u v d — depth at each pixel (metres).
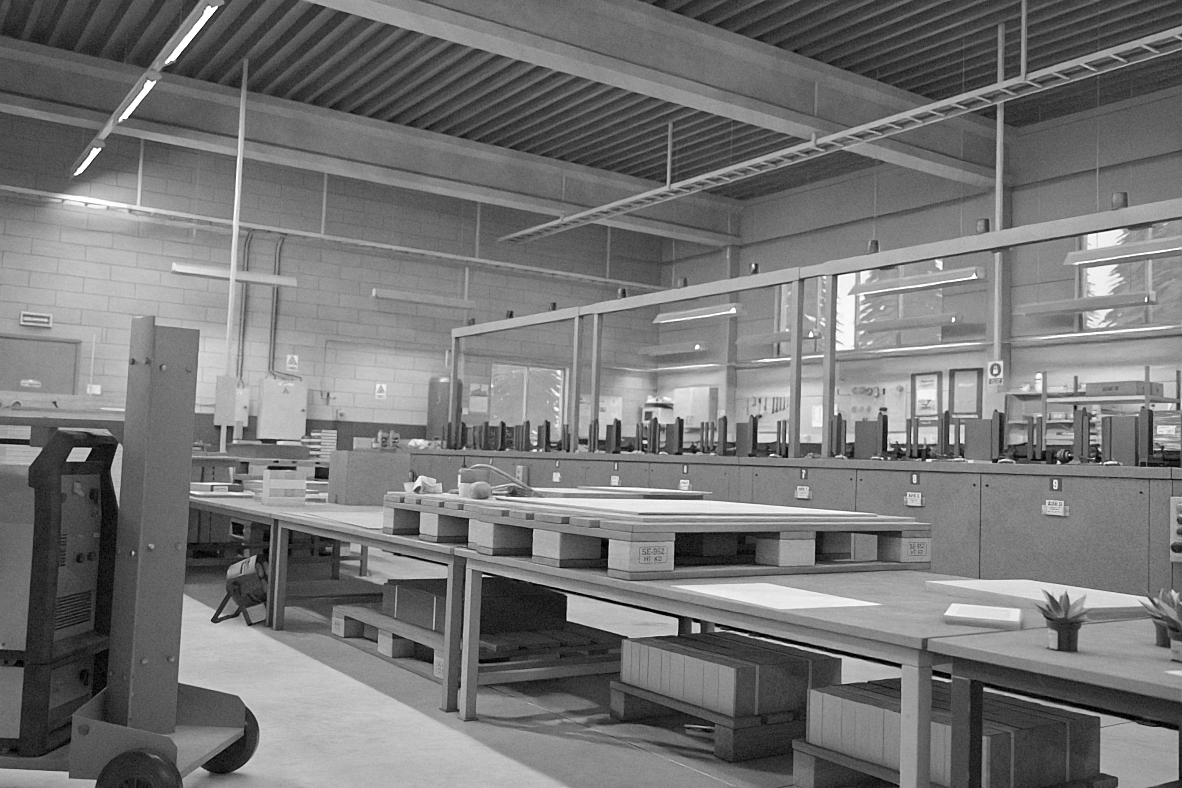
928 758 2.012
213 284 14.225
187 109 12.216
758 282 6.237
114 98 11.786
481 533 3.365
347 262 15.276
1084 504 3.986
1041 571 4.112
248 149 12.478
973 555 4.366
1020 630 2.132
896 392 13.987
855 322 14.831
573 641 4.218
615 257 17.898
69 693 2.605
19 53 11.209
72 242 13.289
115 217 13.577
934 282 10.174
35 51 11.265
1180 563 3.683
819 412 15.135
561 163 14.895
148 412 2.487
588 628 4.534
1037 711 2.707
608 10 9.554
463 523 3.761
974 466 4.381
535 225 17.046
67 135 13.297
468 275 16.349
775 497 5.332
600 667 3.746
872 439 5.390
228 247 14.350
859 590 2.716
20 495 2.478
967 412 13.106
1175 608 1.935
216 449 14.176
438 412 15.469
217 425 14.193
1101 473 3.931
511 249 16.786
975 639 1.969
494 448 8.610
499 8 8.989
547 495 3.994
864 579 3.001
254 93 12.539
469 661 3.464
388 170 13.448
